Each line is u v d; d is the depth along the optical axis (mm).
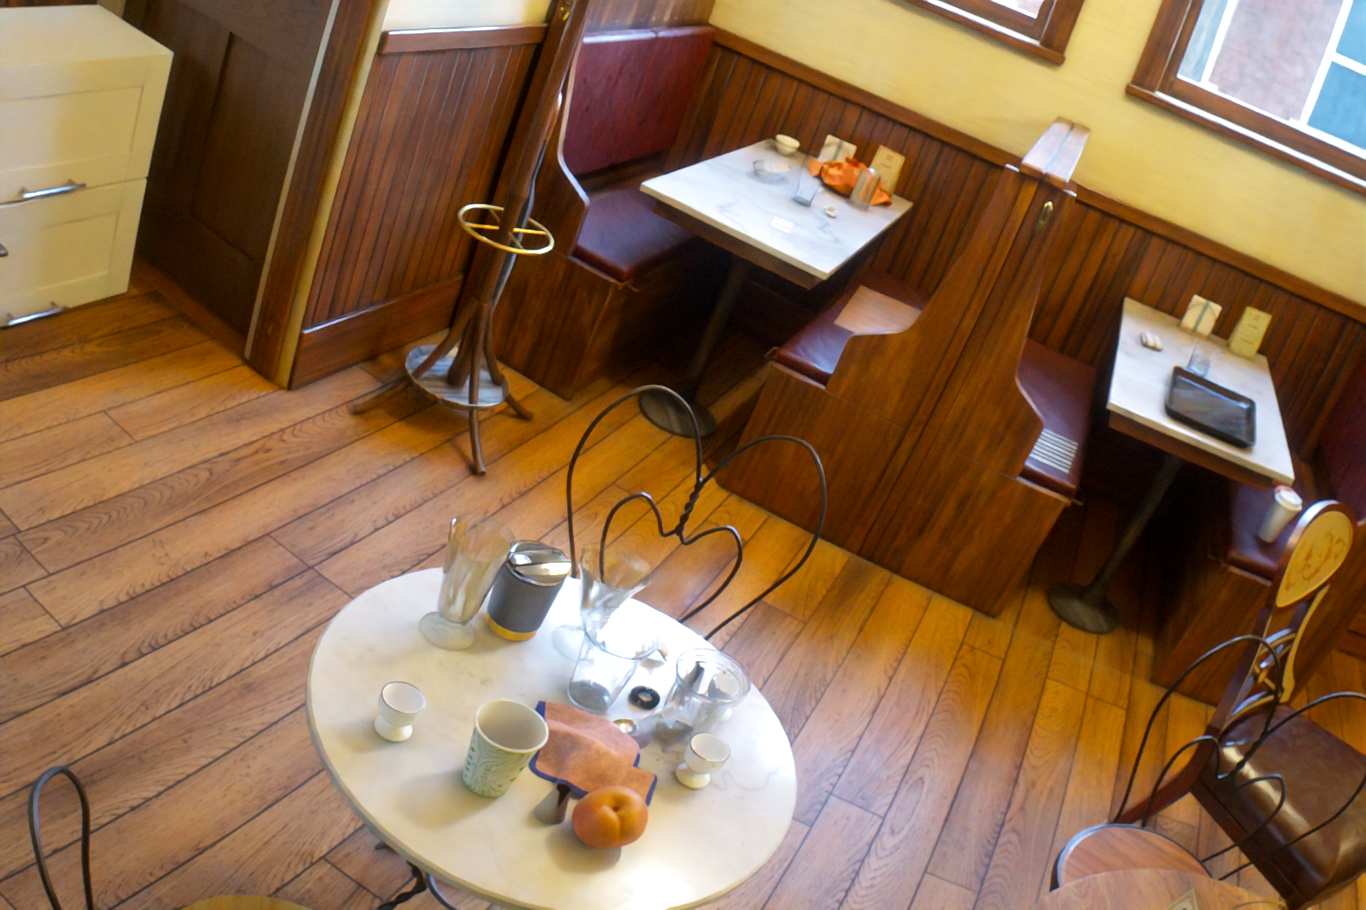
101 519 2068
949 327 2863
